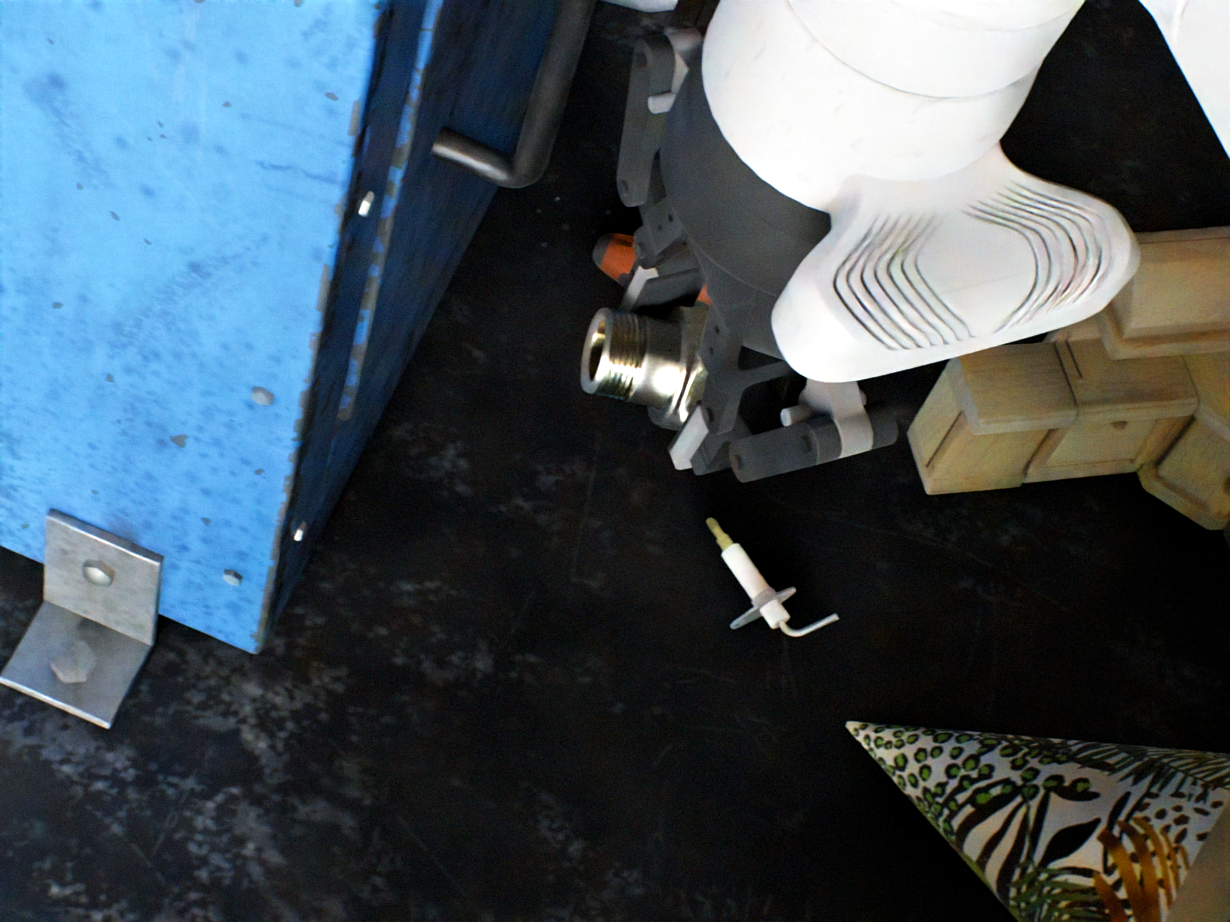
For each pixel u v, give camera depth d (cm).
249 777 95.6
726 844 98.7
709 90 55.4
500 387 108.7
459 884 95.1
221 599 93.0
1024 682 106.3
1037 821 94.4
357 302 82.0
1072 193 54.7
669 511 107.1
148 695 96.6
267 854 94.0
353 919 93.3
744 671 103.4
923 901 99.3
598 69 120.7
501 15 84.8
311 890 93.6
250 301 76.5
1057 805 94.2
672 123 58.5
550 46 75.8
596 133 118.4
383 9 64.1
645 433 109.1
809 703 103.3
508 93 96.8
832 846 99.7
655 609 104.1
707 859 98.1
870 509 109.6
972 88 50.8
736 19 53.3
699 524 107.1
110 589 94.5
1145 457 112.8
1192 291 102.4
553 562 104.3
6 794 92.9
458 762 98.0
